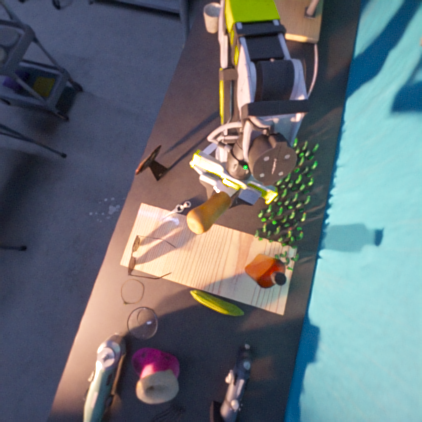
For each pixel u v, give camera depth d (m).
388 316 0.344
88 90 1.747
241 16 0.240
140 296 0.589
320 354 0.481
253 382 0.546
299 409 0.495
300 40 0.741
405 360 0.298
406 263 0.340
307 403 0.474
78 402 0.540
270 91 0.210
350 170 0.572
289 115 0.221
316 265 0.608
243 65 0.211
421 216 0.336
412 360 0.289
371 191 0.468
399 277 0.345
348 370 0.391
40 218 1.543
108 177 1.599
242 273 0.598
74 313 1.417
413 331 0.299
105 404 0.494
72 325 1.403
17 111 1.716
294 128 0.226
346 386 0.384
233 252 0.609
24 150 1.648
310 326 0.551
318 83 0.715
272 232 0.620
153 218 0.630
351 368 0.386
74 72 1.782
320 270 0.580
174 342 0.566
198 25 0.765
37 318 1.412
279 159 0.223
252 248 0.611
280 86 0.207
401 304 0.328
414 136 0.392
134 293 0.590
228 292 0.589
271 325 0.572
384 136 0.475
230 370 0.552
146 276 0.599
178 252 0.610
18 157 1.637
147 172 0.658
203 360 0.557
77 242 1.508
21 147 1.653
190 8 1.904
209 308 0.582
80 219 1.539
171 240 0.617
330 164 0.659
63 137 1.666
